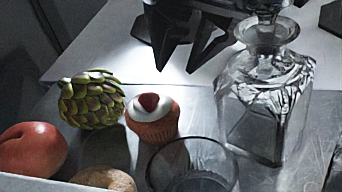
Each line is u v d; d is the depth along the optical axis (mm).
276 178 373
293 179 368
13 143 379
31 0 1094
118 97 439
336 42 623
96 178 385
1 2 979
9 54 1018
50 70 699
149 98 405
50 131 401
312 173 371
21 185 257
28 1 1089
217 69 613
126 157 430
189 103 494
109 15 870
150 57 680
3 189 256
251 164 392
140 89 539
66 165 435
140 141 449
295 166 381
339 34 629
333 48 610
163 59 359
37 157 376
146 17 735
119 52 714
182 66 638
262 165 389
